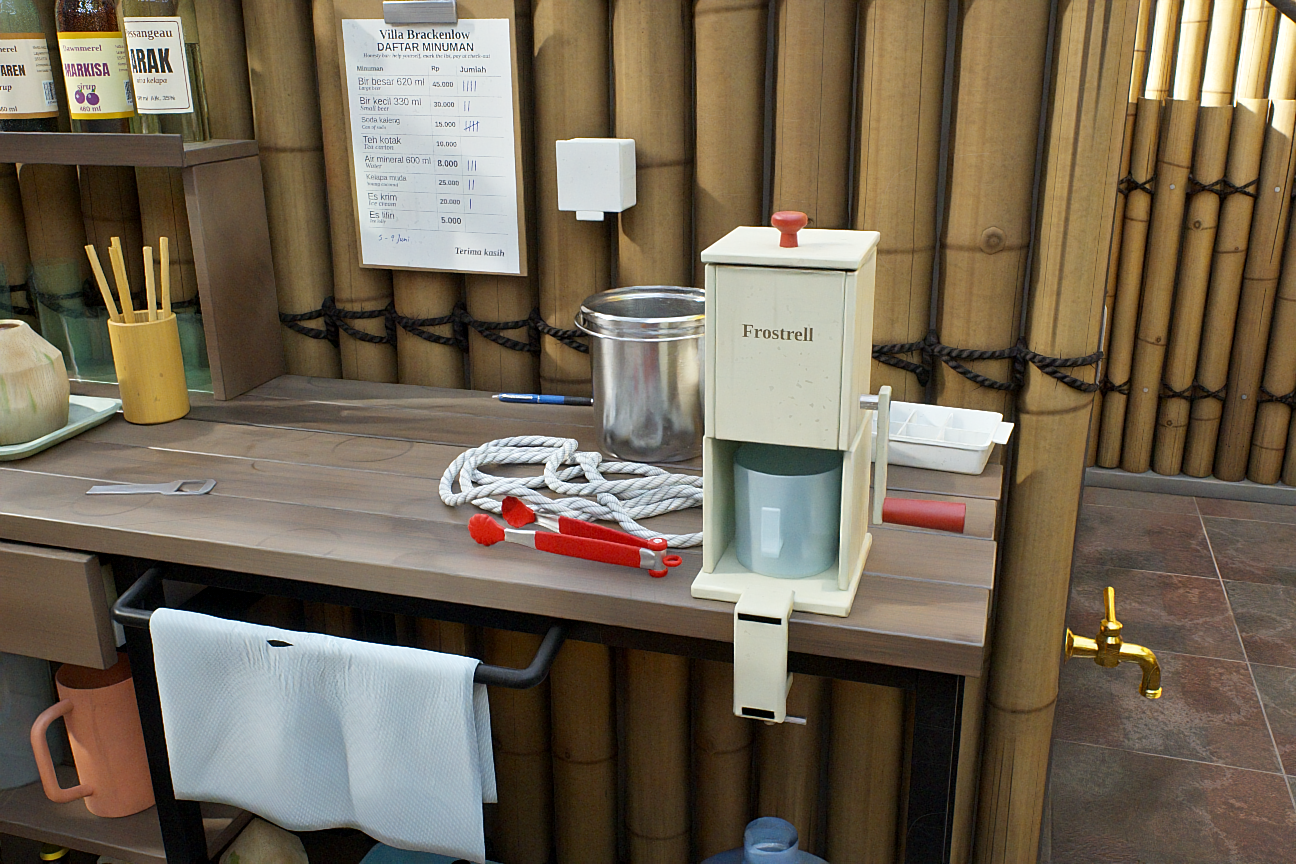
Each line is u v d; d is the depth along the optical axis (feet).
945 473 3.775
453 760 3.097
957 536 3.324
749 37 4.047
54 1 4.826
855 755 4.812
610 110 4.364
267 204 4.828
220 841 4.073
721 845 5.167
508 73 4.243
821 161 4.088
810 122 4.045
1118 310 10.450
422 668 3.025
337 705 3.186
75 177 5.175
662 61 4.145
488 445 3.987
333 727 3.214
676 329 3.730
